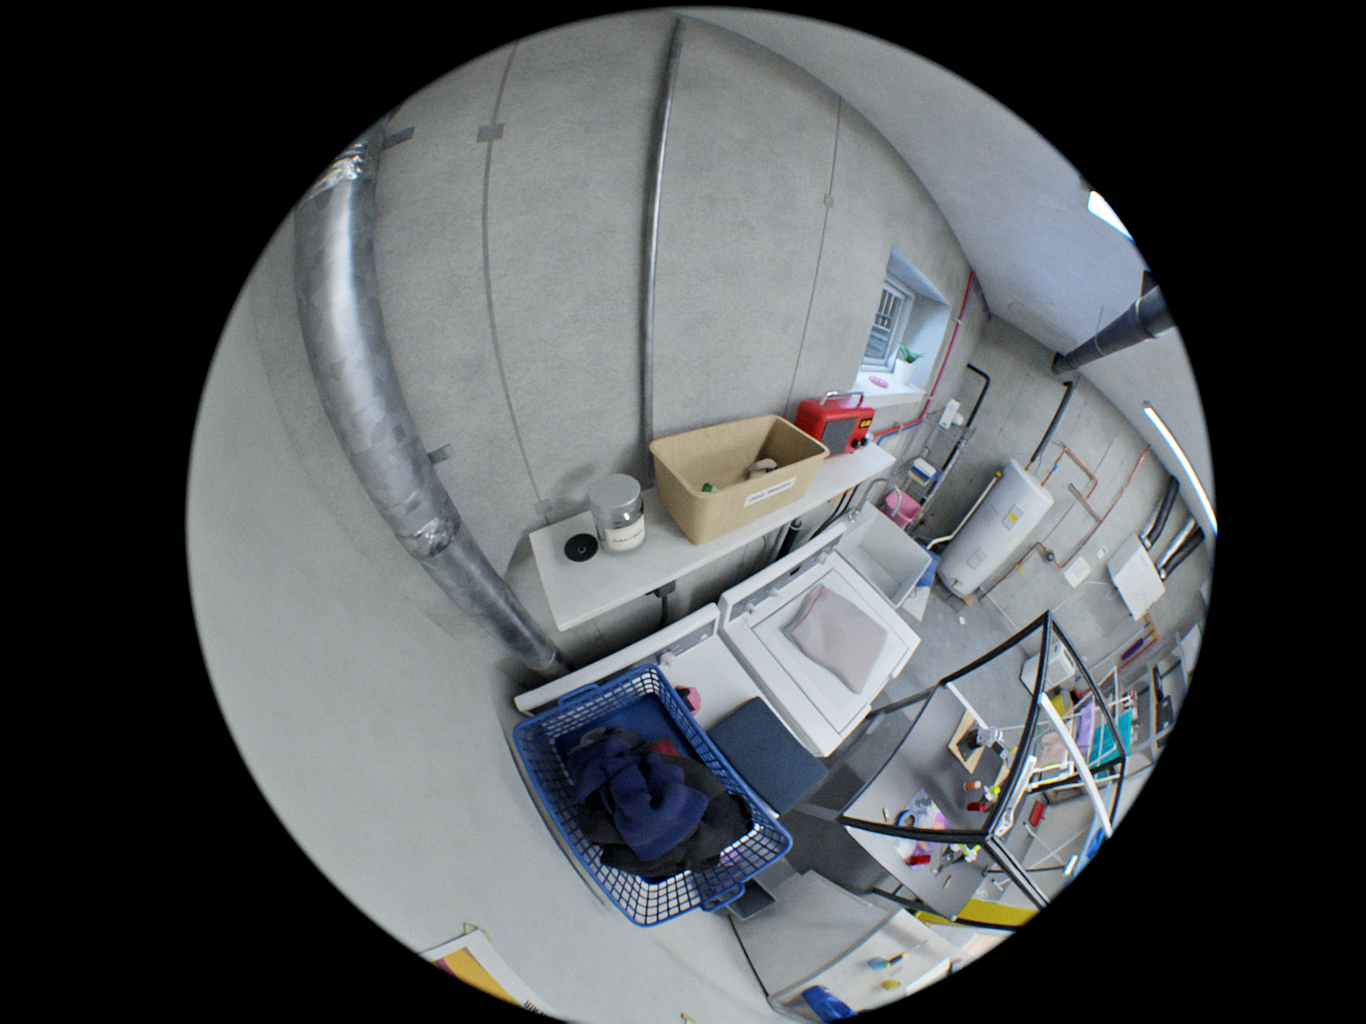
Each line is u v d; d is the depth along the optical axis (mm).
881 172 257
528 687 881
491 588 416
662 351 425
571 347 341
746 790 451
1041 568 1492
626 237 263
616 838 298
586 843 438
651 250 280
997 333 1262
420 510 255
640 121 119
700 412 559
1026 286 445
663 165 183
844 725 760
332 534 198
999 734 579
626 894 332
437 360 233
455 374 262
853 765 1265
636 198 222
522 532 492
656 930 230
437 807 157
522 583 569
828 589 1147
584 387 395
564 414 405
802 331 546
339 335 81
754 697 762
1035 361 1056
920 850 416
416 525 255
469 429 321
